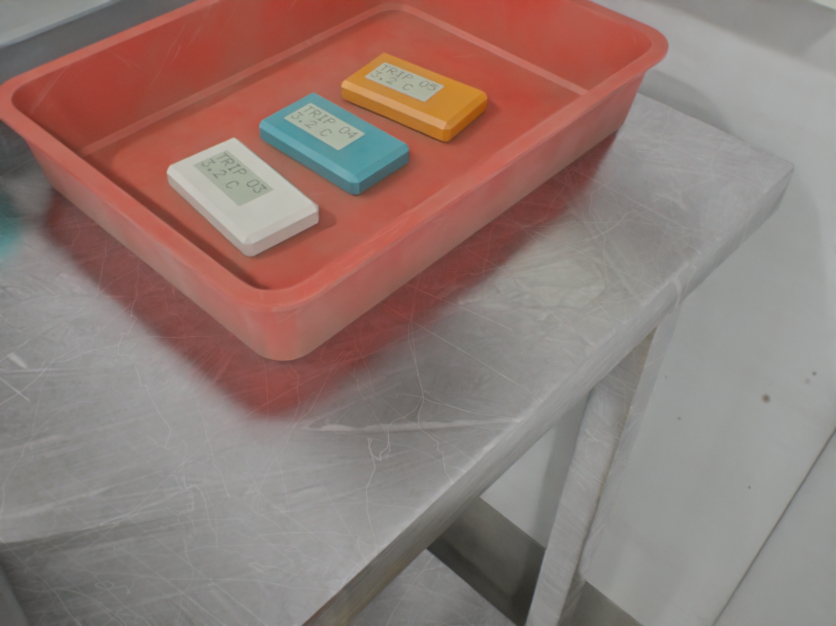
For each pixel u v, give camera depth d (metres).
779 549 0.831
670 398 0.827
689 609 0.986
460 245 0.522
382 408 0.438
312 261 0.504
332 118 0.573
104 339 0.466
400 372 0.454
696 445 0.836
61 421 0.429
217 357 0.459
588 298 0.494
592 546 0.918
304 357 0.460
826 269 0.640
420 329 0.475
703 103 0.639
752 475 0.804
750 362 0.736
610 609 1.101
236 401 0.439
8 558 0.379
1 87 0.519
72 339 0.465
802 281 0.659
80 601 0.367
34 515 0.394
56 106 0.543
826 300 0.653
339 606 0.380
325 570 0.378
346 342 0.468
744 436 0.786
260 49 0.638
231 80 0.629
